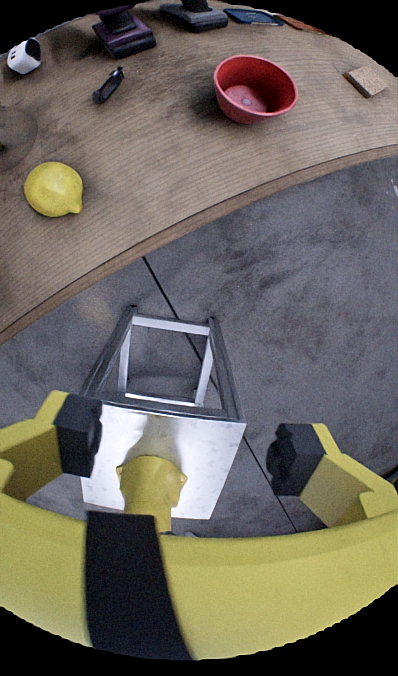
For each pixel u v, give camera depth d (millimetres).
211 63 313
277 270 1311
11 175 378
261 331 1412
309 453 70
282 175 385
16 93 312
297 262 1295
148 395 1384
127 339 1277
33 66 267
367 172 1114
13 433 58
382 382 1523
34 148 364
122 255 431
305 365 1475
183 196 401
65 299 453
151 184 394
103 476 746
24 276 439
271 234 1255
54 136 359
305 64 296
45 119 345
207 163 383
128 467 702
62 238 420
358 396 1551
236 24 260
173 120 357
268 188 394
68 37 259
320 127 350
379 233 1224
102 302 1365
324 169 377
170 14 227
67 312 1383
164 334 1418
